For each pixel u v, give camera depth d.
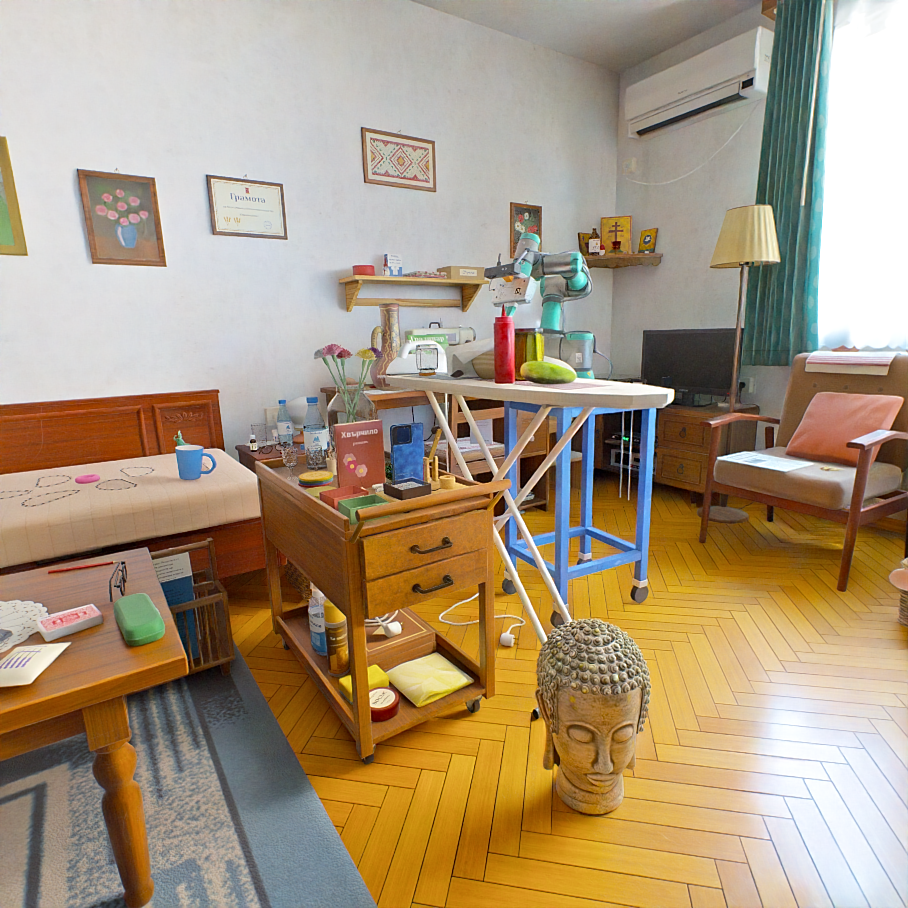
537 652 1.748
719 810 1.159
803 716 1.430
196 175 2.363
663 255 3.509
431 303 3.082
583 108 3.460
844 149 2.473
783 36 2.539
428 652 1.586
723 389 3.030
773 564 2.347
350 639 1.186
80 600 1.119
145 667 0.884
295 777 1.267
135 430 2.356
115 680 0.861
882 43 2.358
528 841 1.100
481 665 1.424
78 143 2.128
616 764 1.089
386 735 1.272
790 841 1.085
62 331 2.199
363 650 1.194
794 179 2.575
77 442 2.249
